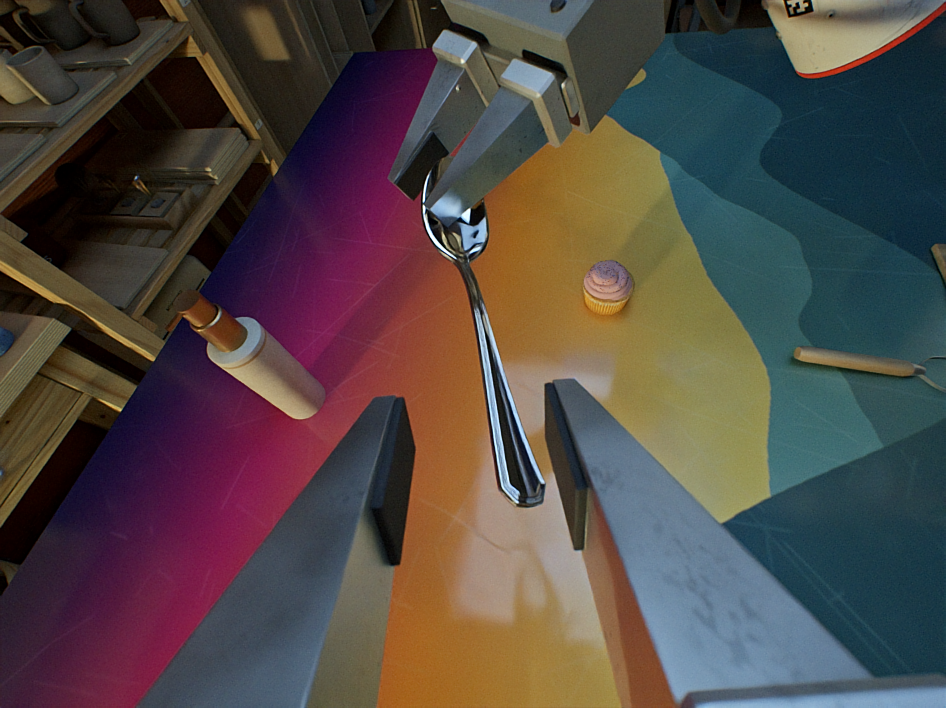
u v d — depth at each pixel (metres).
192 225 1.014
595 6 0.160
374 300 0.596
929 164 0.574
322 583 0.055
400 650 0.380
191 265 1.178
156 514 0.480
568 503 0.078
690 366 0.477
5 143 0.724
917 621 0.339
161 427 0.539
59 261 0.979
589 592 0.382
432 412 0.495
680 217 0.591
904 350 0.451
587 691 0.347
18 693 0.408
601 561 0.065
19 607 0.450
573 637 0.367
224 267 0.678
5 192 0.671
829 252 0.526
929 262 0.499
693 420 0.446
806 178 0.594
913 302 0.477
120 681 0.400
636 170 0.652
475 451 0.463
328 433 0.501
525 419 0.474
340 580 0.055
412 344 0.548
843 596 0.354
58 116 0.748
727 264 0.540
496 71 0.206
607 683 0.348
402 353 0.543
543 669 0.358
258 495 0.474
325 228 0.690
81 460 1.274
